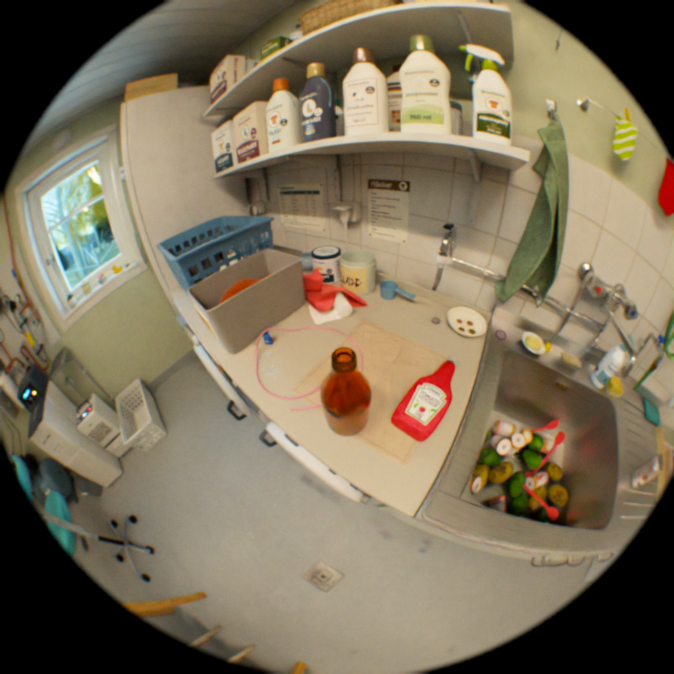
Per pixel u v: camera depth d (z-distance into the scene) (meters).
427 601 0.276
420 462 0.289
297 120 0.414
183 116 0.449
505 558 0.349
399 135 0.277
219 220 0.869
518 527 0.143
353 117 0.315
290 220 0.925
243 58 0.307
